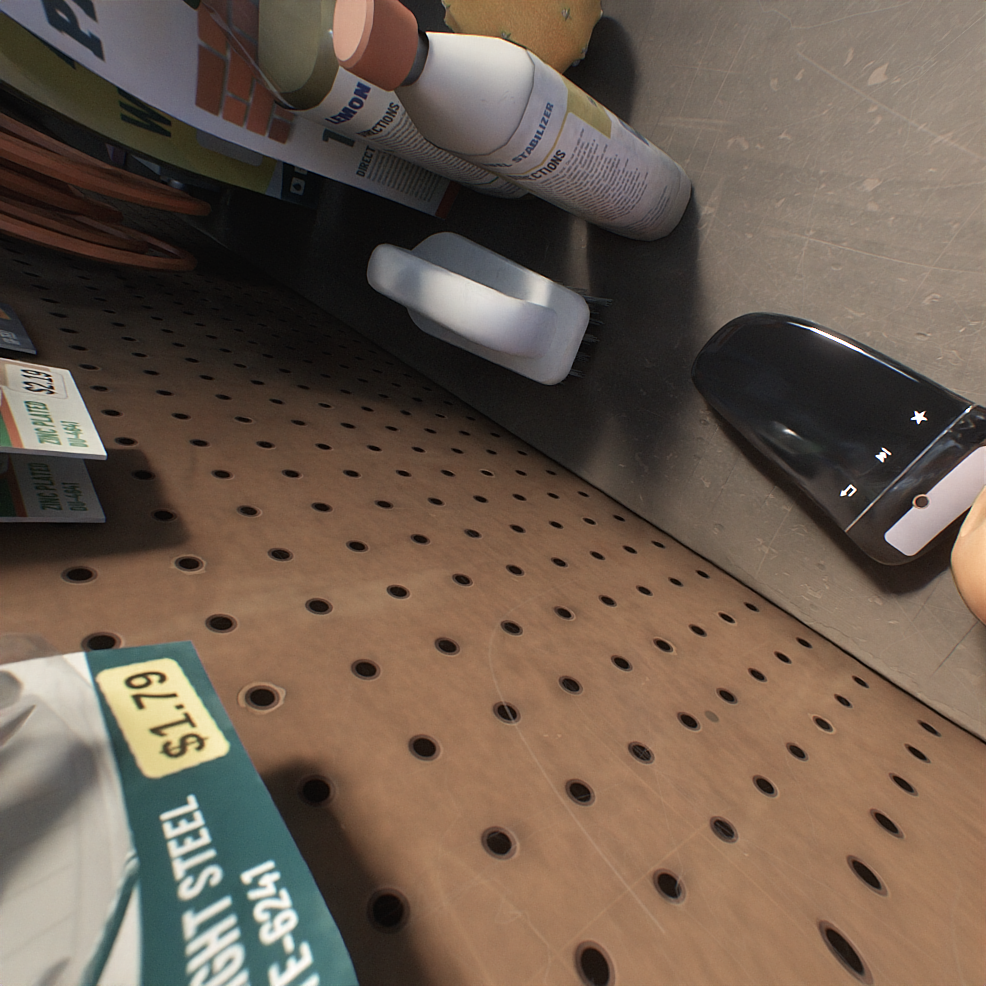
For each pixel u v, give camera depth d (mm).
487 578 198
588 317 293
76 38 258
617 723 153
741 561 270
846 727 188
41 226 319
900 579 224
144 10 260
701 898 112
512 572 208
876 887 132
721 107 268
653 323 298
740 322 247
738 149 263
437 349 419
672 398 292
